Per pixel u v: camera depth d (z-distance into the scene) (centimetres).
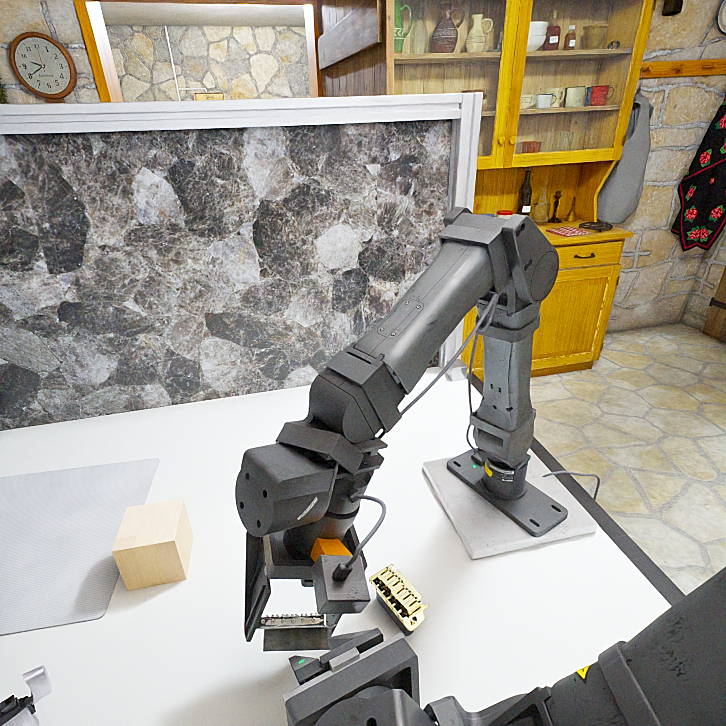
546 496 71.4
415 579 62.5
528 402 62.8
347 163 88.5
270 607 59.7
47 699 51.4
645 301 336.8
